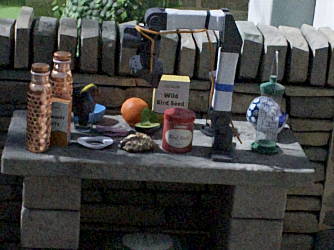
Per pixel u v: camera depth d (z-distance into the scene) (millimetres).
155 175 2895
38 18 3384
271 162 2971
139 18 6317
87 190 3431
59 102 2903
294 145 3139
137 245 3200
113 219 3479
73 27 3301
